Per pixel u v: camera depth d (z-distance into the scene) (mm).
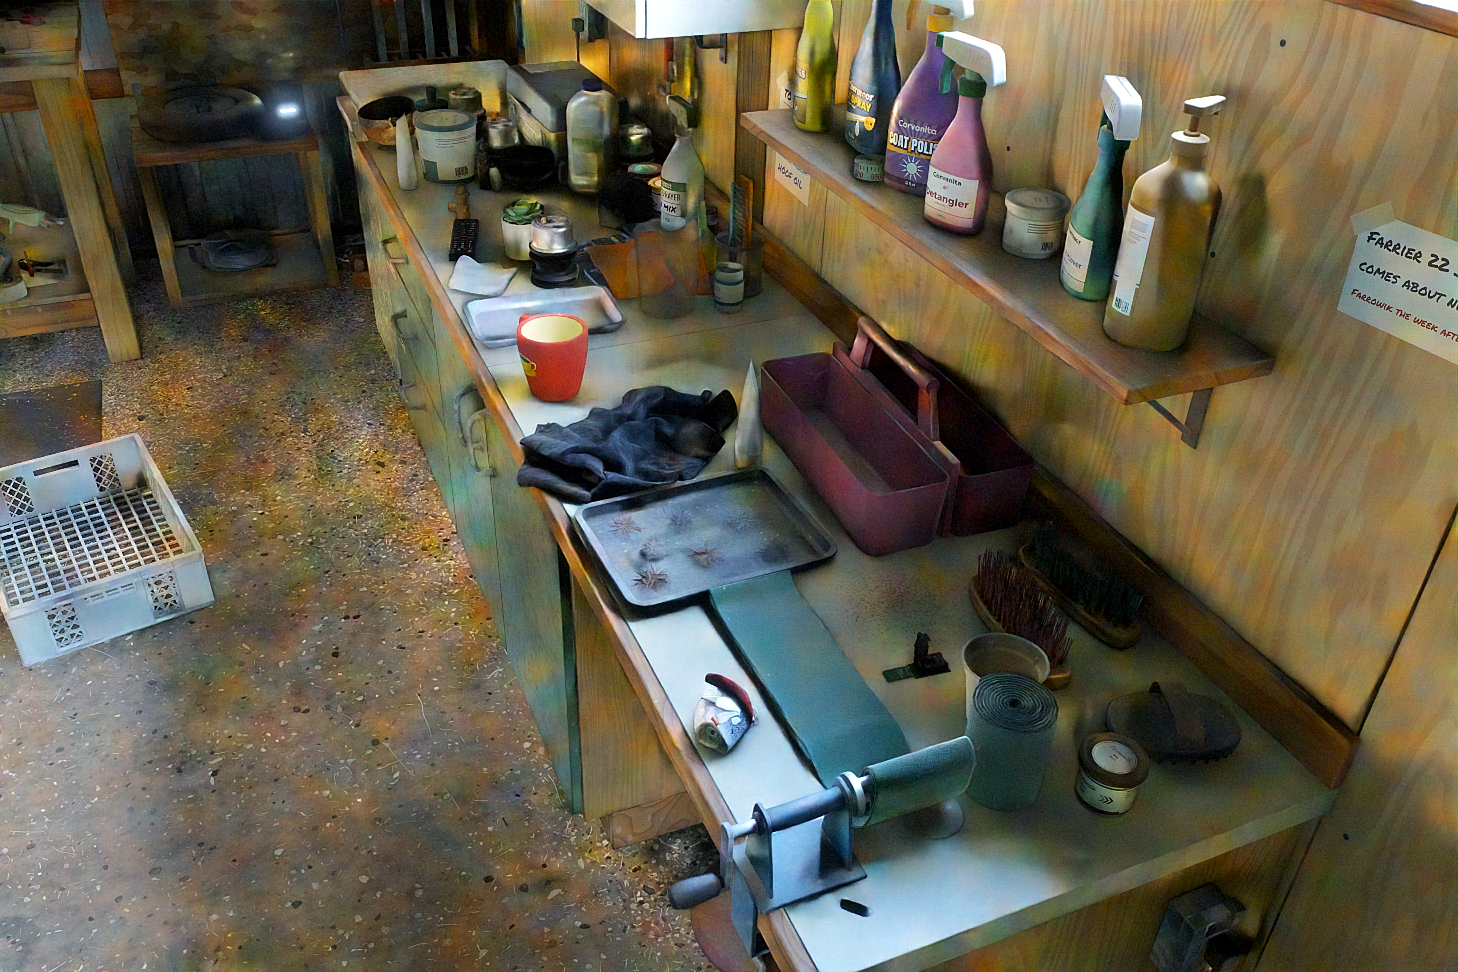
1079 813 1239
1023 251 1441
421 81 3384
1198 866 1287
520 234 2318
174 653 2643
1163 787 1272
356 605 2797
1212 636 1393
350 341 3886
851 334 2070
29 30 3483
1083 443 1572
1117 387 1196
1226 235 1279
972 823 1224
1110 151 1279
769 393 1792
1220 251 1291
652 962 2046
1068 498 1596
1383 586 1183
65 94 3286
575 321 1903
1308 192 1173
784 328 2144
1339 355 1177
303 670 2611
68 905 2103
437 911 2117
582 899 2146
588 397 1919
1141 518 1495
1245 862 1328
